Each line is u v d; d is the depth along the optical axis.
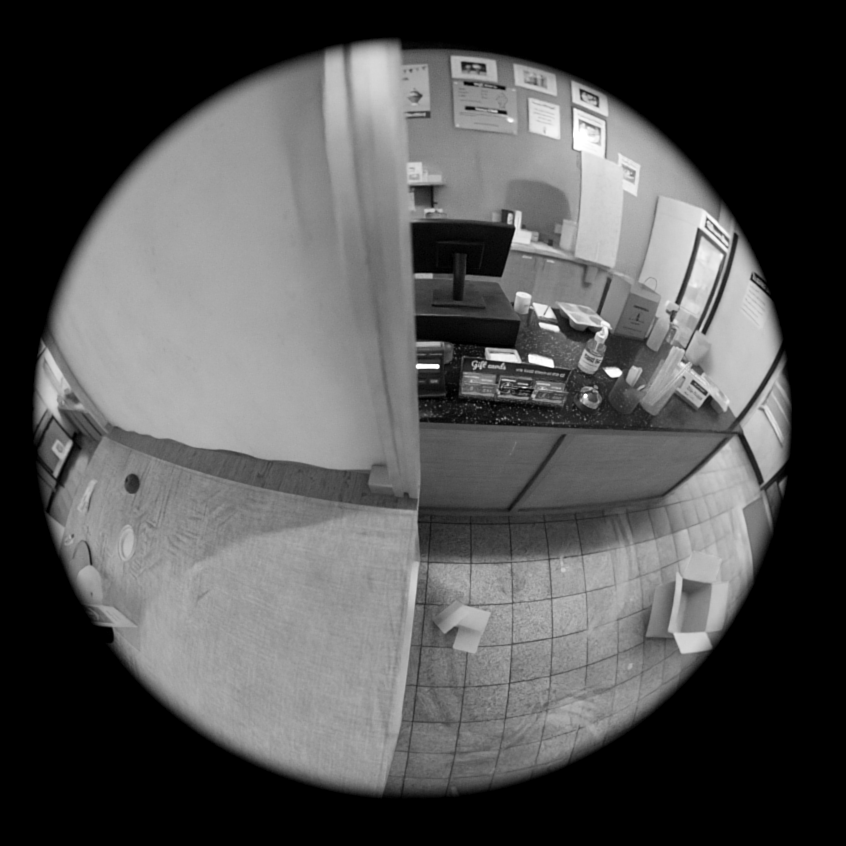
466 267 0.767
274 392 0.302
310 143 0.096
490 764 0.286
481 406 0.624
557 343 0.825
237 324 0.222
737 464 1.020
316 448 0.394
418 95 0.936
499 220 1.921
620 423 0.561
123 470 0.423
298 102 0.063
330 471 0.439
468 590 0.951
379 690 0.201
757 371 0.357
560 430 0.639
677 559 0.784
